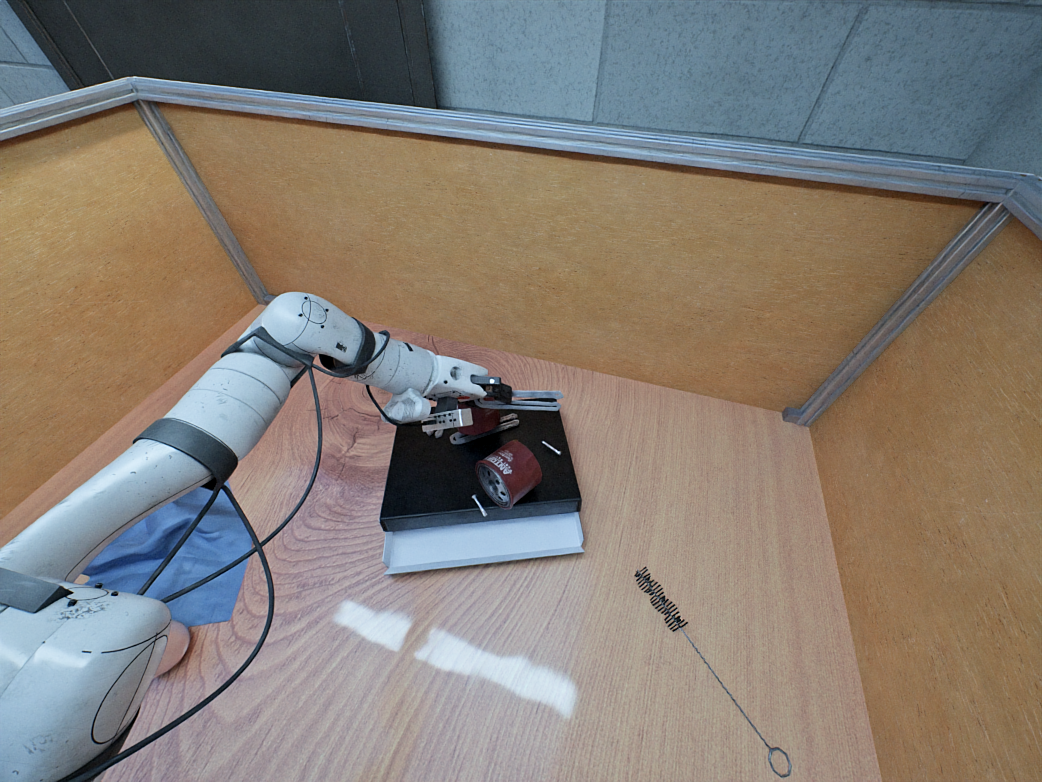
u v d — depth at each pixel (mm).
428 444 839
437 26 779
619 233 767
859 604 672
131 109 835
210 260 1064
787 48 668
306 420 950
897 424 681
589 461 886
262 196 954
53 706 203
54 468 847
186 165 937
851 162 564
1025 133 606
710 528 790
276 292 1213
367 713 598
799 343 829
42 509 799
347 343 453
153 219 917
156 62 941
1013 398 501
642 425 952
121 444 900
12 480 788
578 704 608
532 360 1090
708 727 592
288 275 1139
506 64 793
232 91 770
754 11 648
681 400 1004
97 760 225
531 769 561
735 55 692
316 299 430
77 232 798
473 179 772
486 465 683
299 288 1167
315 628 670
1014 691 430
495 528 783
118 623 232
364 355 470
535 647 656
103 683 218
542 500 734
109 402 915
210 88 779
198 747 572
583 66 762
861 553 694
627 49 726
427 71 790
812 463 889
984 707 454
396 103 859
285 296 409
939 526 560
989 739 442
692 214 703
